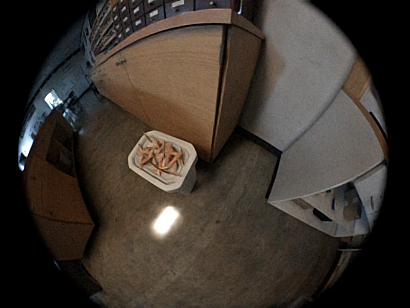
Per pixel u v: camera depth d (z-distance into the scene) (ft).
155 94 1.484
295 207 1.932
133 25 0.796
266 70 1.413
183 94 1.170
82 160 2.835
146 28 0.433
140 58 0.909
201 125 1.492
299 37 0.442
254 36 0.656
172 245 1.871
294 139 2.133
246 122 2.844
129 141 3.269
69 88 5.350
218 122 1.324
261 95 1.937
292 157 2.000
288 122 1.953
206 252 1.809
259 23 0.648
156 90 1.379
